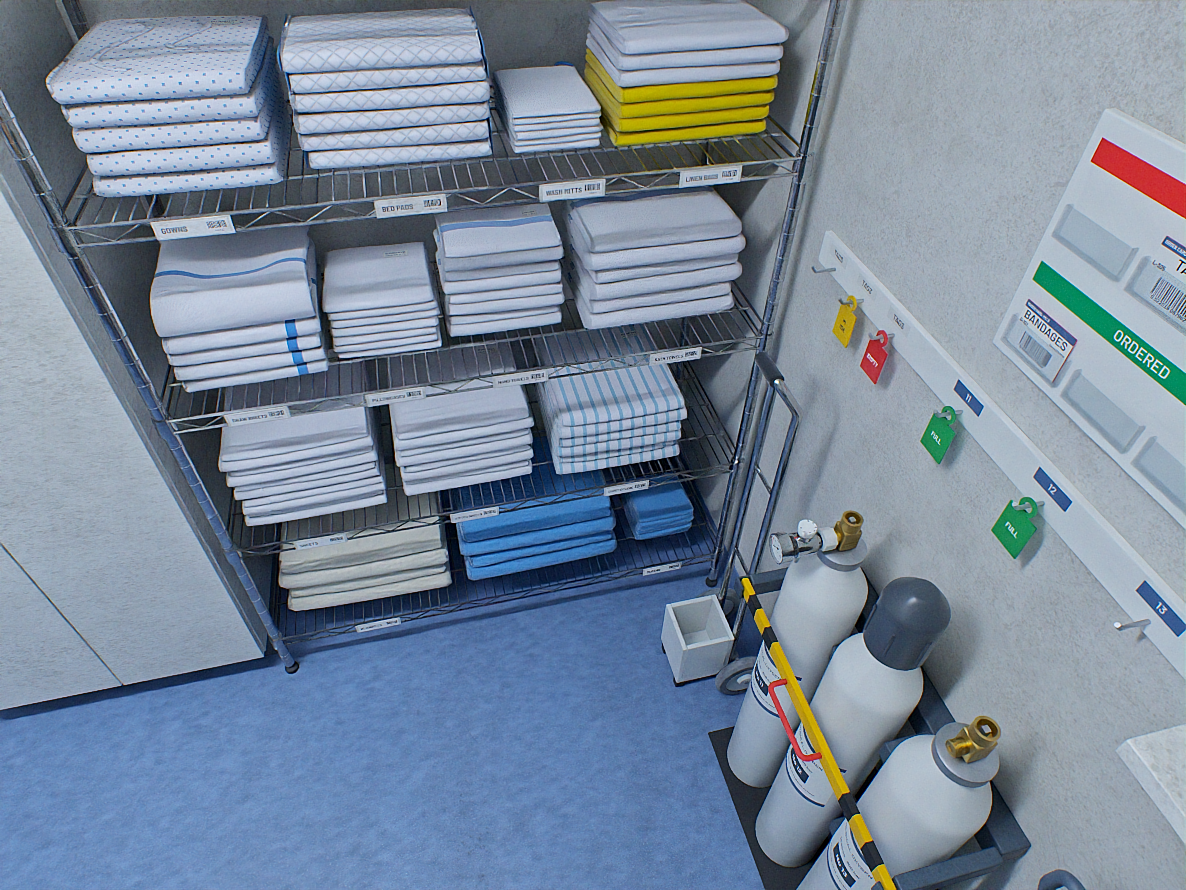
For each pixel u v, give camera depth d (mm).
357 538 1677
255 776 1778
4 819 1701
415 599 2136
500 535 1892
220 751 1819
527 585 2176
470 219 1485
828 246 1337
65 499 1399
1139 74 746
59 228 1073
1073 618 940
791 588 1291
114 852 1656
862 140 1212
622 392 1738
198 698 1914
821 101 1227
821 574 1246
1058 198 863
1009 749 1097
